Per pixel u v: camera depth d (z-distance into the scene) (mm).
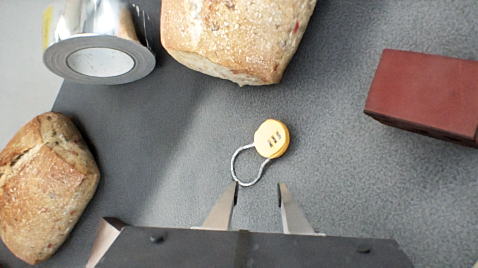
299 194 365
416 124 263
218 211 240
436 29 311
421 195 302
